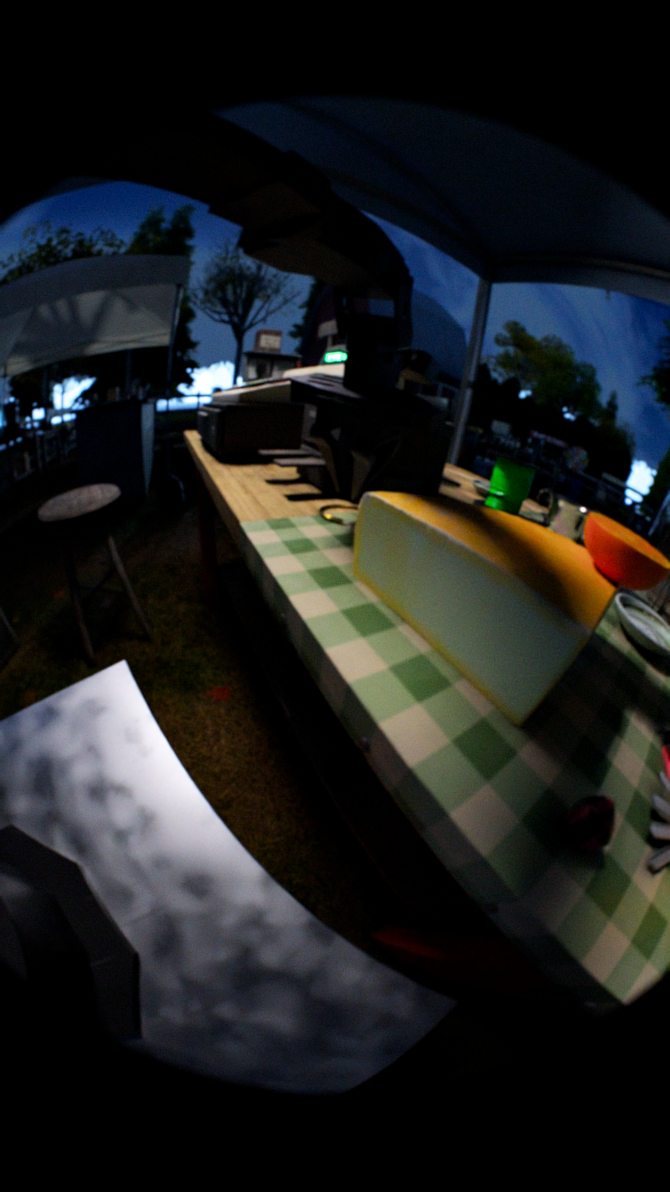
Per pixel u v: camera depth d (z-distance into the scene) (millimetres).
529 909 56
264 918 131
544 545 171
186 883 139
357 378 211
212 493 426
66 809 148
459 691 148
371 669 155
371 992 82
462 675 158
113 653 982
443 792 102
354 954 112
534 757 115
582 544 425
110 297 1839
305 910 141
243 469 463
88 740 211
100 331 2362
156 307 2156
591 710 140
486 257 967
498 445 6138
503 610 130
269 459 548
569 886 59
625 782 96
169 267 1072
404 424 211
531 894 61
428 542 162
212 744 805
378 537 196
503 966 101
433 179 474
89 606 1157
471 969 125
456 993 238
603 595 128
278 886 155
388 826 522
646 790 88
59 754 186
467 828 89
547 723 133
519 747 121
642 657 190
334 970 99
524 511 545
